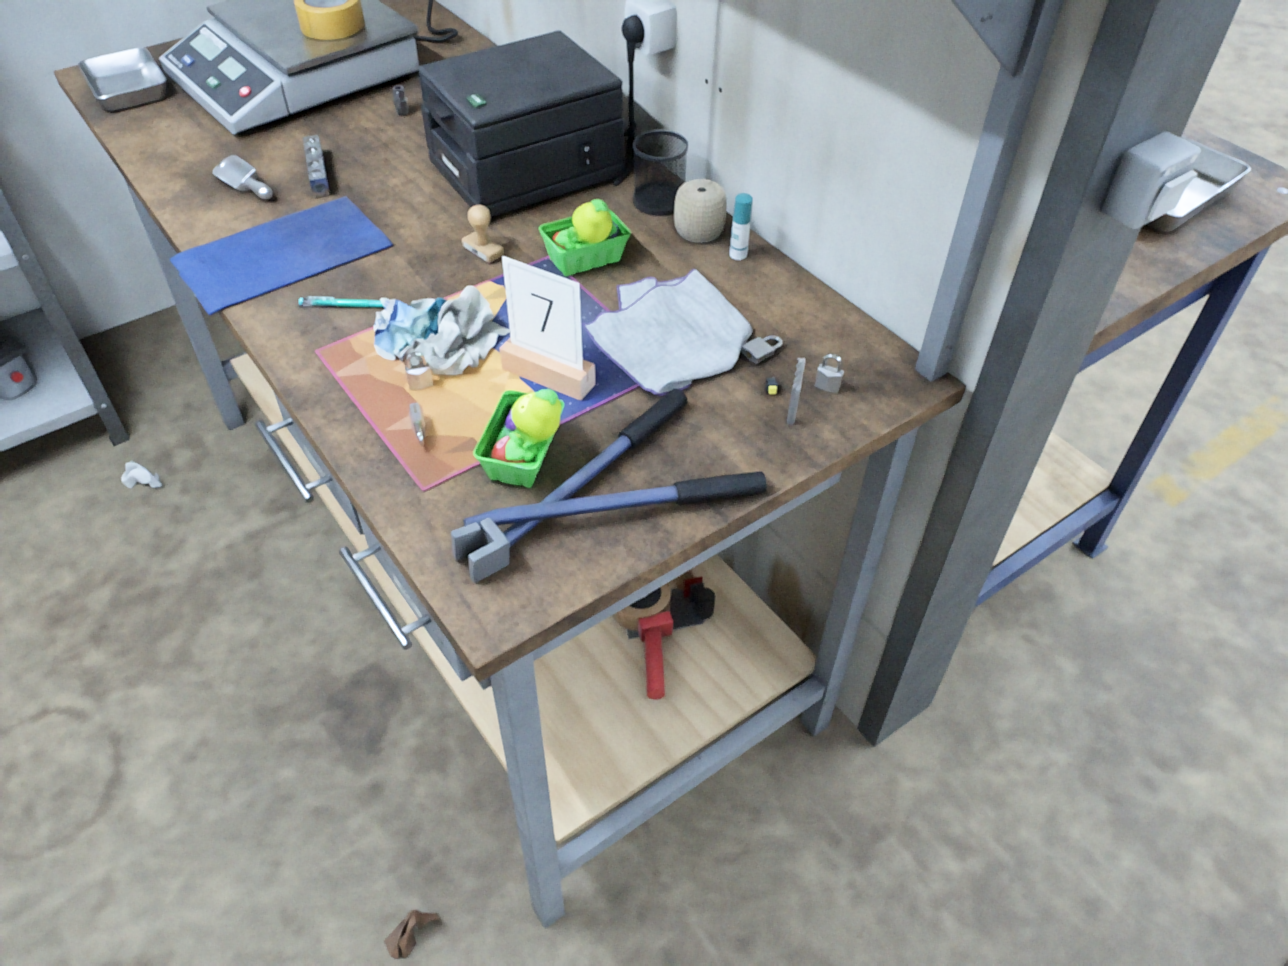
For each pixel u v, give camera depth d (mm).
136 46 2372
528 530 1110
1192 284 1472
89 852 1790
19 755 1914
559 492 1137
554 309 1205
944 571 1531
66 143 2411
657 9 1455
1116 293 1423
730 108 1463
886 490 1424
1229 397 2596
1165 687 2025
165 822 1828
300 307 1393
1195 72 1025
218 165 1627
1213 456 2455
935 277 1275
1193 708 1993
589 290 1421
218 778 1885
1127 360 2691
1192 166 1051
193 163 1641
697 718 1751
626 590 1094
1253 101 3645
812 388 1288
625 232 1443
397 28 1763
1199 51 1003
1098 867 1781
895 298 1352
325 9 1701
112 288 2695
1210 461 2444
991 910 1731
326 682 2023
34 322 2556
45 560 2225
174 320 2783
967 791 1875
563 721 1746
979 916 1724
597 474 1186
